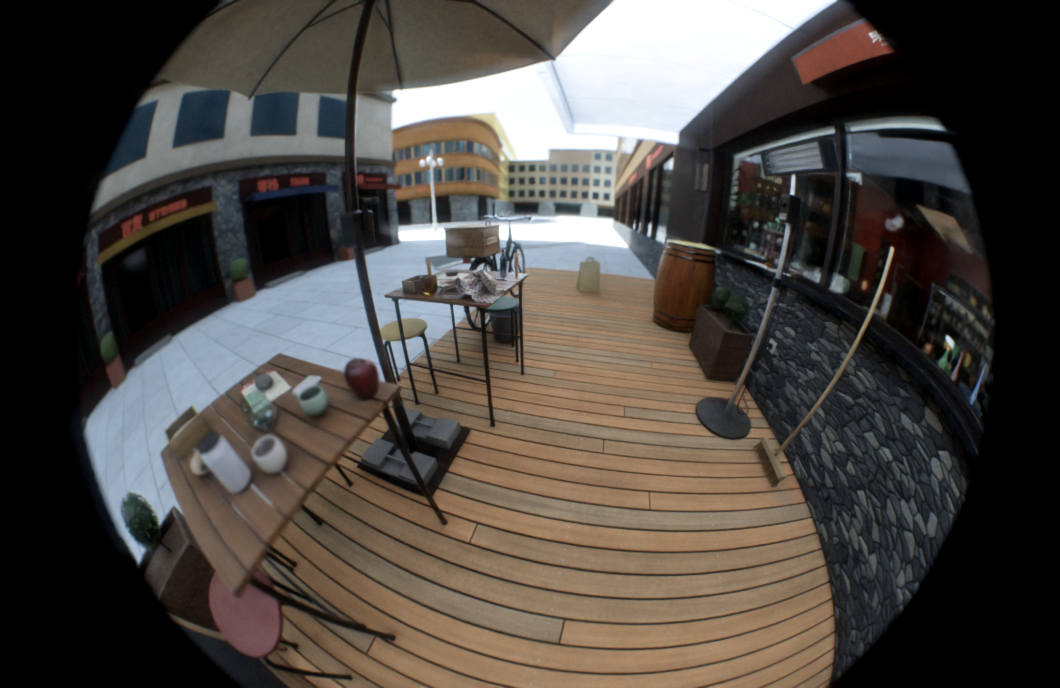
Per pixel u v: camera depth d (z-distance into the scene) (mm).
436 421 1365
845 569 293
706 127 2316
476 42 794
